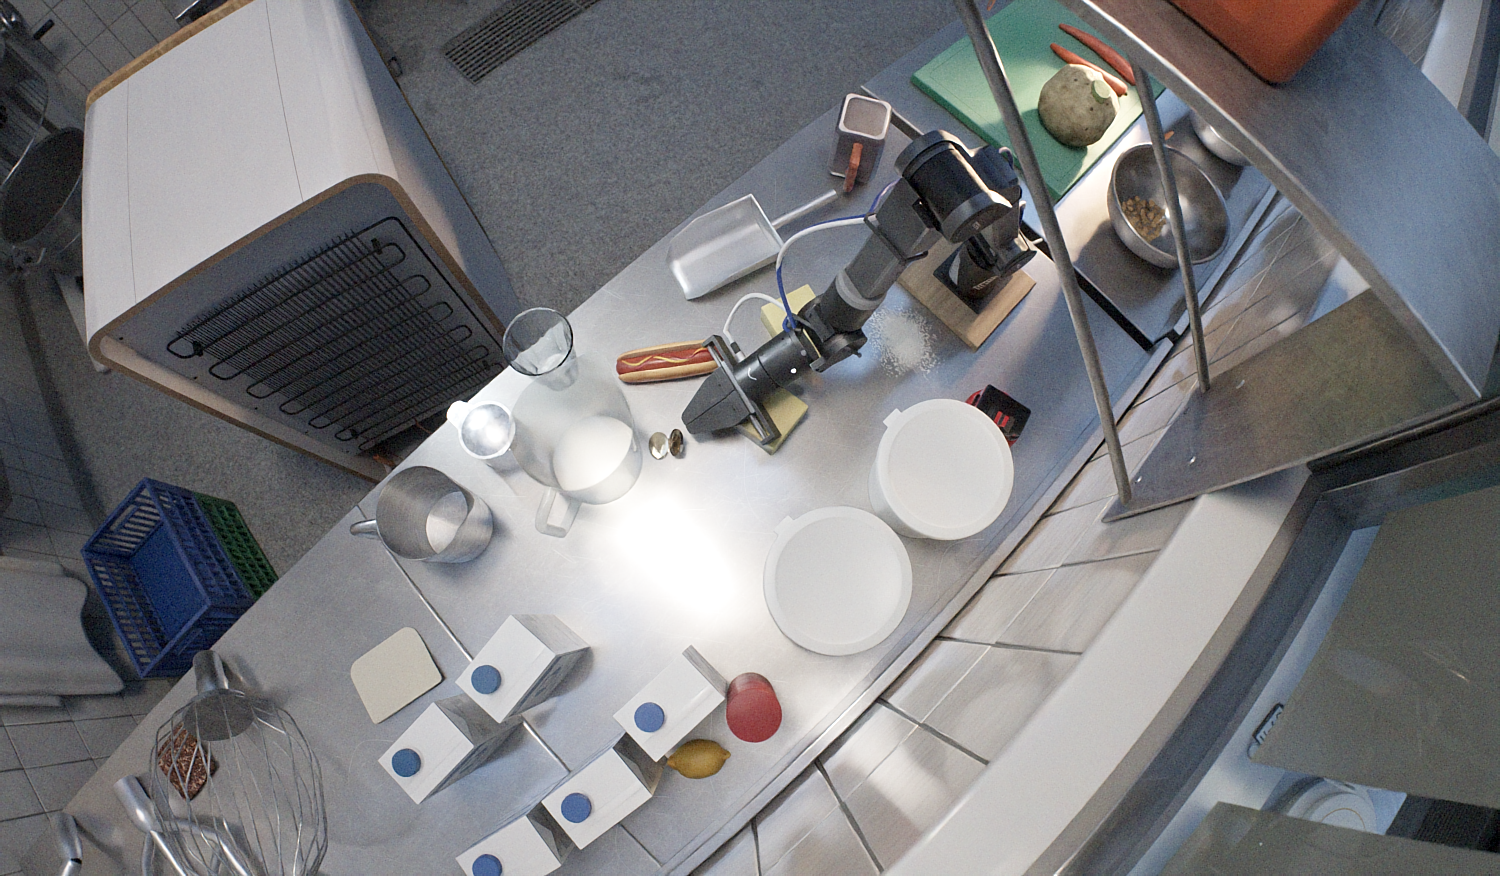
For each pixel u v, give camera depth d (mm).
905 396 957
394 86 1220
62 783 938
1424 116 285
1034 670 502
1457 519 307
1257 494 473
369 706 804
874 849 451
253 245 859
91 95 873
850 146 972
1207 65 280
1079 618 511
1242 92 276
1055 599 590
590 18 2292
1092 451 879
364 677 819
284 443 1287
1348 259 262
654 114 2162
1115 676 433
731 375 871
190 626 1293
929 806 446
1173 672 434
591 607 865
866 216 685
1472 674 226
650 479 916
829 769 704
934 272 993
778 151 1070
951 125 1098
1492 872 146
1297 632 410
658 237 2028
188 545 1386
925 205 630
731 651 854
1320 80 284
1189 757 386
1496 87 613
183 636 1292
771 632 862
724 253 1012
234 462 1794
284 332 1061
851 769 649
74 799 726
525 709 736
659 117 2159
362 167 825
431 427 1823
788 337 830
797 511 908
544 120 2151
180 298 850
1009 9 1166
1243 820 308
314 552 870
